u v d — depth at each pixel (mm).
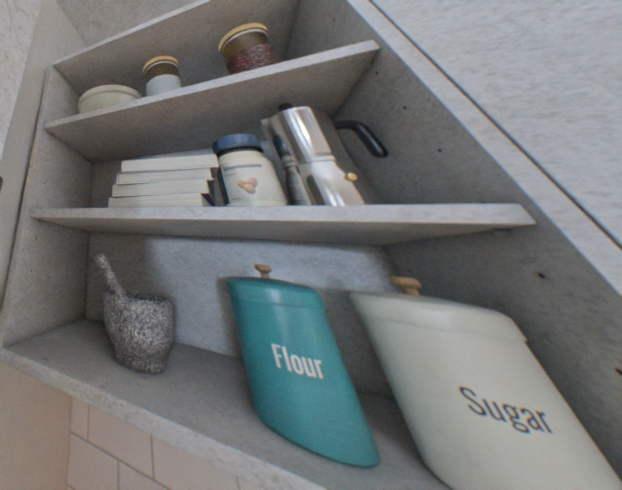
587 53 229
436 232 275
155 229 515
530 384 194
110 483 462
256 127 534
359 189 299
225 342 462
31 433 449
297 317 273
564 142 209
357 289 409
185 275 546
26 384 462
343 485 196
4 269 473
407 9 316
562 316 203
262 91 423
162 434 253
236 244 524
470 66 261
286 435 243
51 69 731
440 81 268
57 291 542
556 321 207
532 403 189
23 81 655
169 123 551
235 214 320
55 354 386
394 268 399
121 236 665
